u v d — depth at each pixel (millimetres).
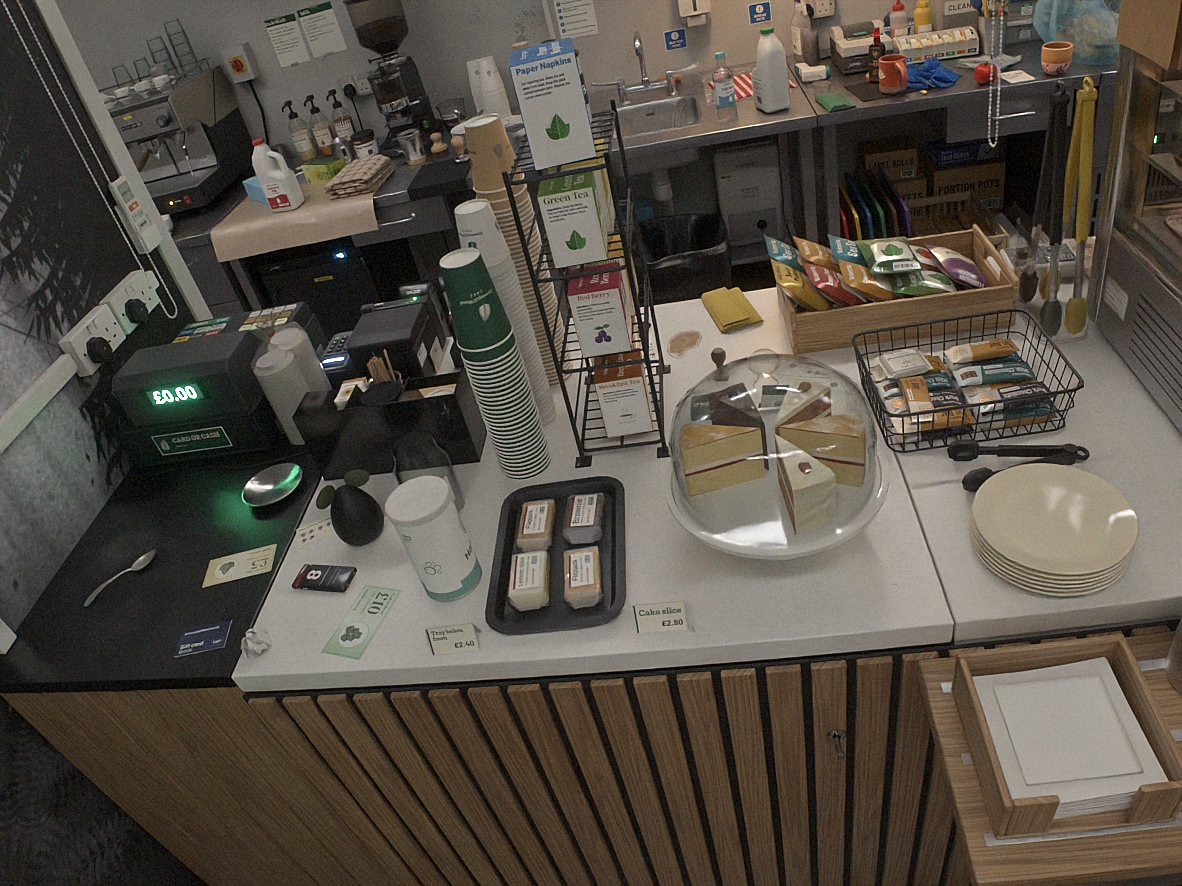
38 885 1298
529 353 1400
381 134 3397
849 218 2841
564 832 1341
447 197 2787
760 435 1062
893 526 1116
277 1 3084
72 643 1290
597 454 1386
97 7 3124
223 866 1634
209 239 2895
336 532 1310
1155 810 748
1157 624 943
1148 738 800
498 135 1307
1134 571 963
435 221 2802
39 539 1431
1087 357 1301
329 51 3195
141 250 1792
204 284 3025
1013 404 1188
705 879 1422
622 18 3046
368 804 1333
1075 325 1328
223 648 1210
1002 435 1194
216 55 3228
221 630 1241
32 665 1267
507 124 2831
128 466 1690
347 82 3228
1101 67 2342
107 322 1632
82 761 1392
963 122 2464
